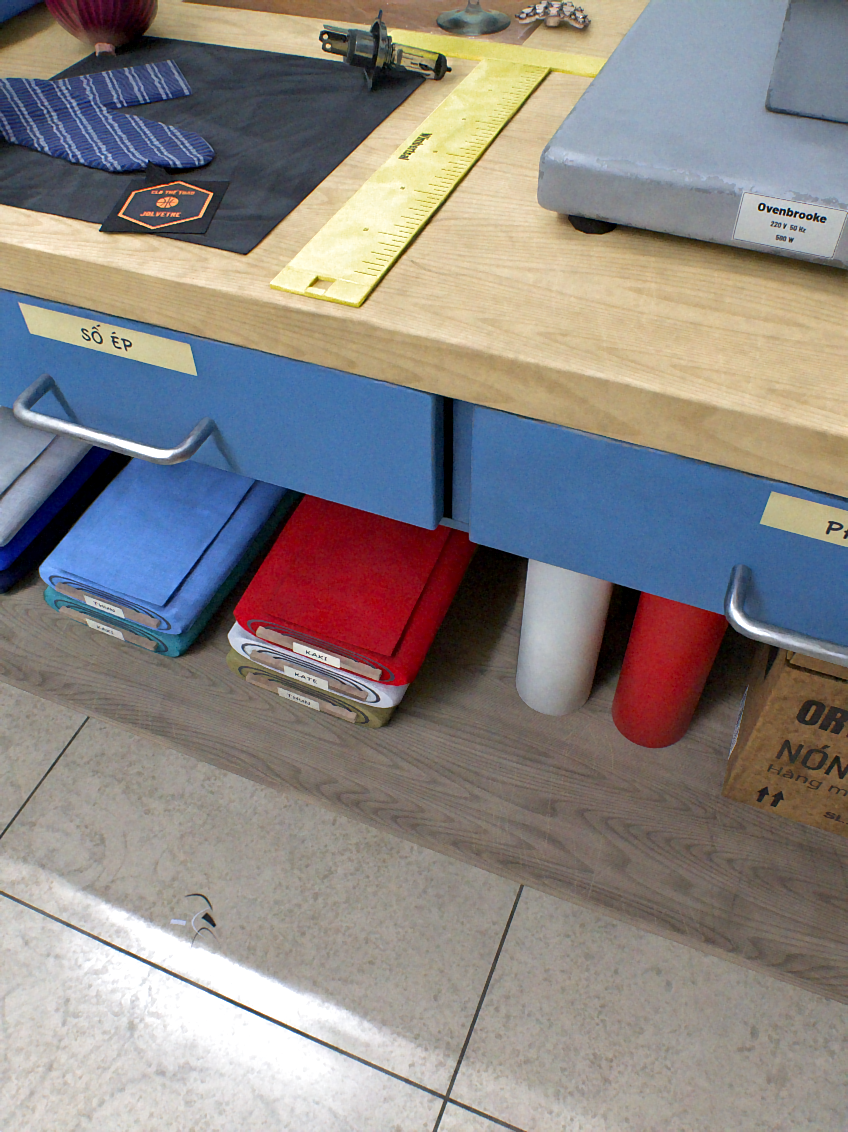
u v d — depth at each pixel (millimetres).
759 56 546
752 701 901
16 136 573
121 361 541
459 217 507
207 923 1023
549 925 1018
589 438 447
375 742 979
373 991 973
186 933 1015
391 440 501
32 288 519
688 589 495
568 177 467
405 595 926
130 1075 920
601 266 472
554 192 476
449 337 433
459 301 452
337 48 599
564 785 943
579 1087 909
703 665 862
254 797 1125
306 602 911
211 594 1025
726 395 402
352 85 627
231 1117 894
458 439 504
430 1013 958
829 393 403
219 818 1107
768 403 399
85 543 1032
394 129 583
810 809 886
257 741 981
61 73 653
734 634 1067
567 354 423
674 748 970
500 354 427
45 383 574
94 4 630
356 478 535
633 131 477
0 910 1033
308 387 496
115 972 988
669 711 914
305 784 947
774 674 803
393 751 972
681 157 457
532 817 920
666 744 966
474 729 988
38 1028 949
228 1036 944
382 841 1086
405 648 896
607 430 434
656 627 833
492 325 439
